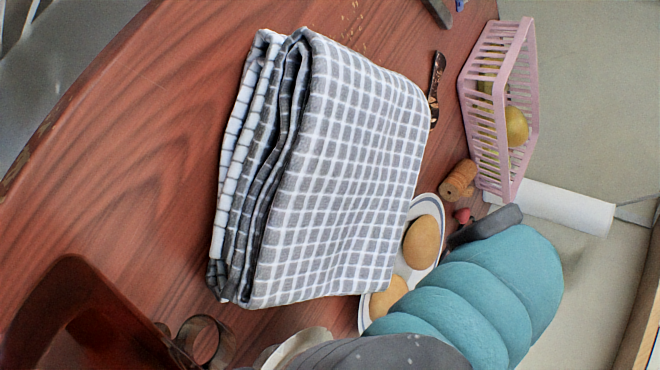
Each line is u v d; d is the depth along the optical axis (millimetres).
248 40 265
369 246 320
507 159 573
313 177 246
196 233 275
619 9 986
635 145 765
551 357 630
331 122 242
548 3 1112
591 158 801
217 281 279
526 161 703
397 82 291
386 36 384
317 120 231
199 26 234
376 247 324
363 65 259
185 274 276
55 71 435
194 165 261
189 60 236
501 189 648
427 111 323
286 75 241
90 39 459
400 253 524
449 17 453
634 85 840
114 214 224
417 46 433
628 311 604
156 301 261
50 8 348
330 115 238
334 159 253
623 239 680
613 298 632
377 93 270
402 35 405
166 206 252
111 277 230
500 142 553
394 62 406
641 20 930
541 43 1035
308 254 270
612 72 888
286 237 247
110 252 227
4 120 397
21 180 175
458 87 531
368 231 316
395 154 311
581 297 664
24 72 402
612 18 980
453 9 480
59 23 418
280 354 324
